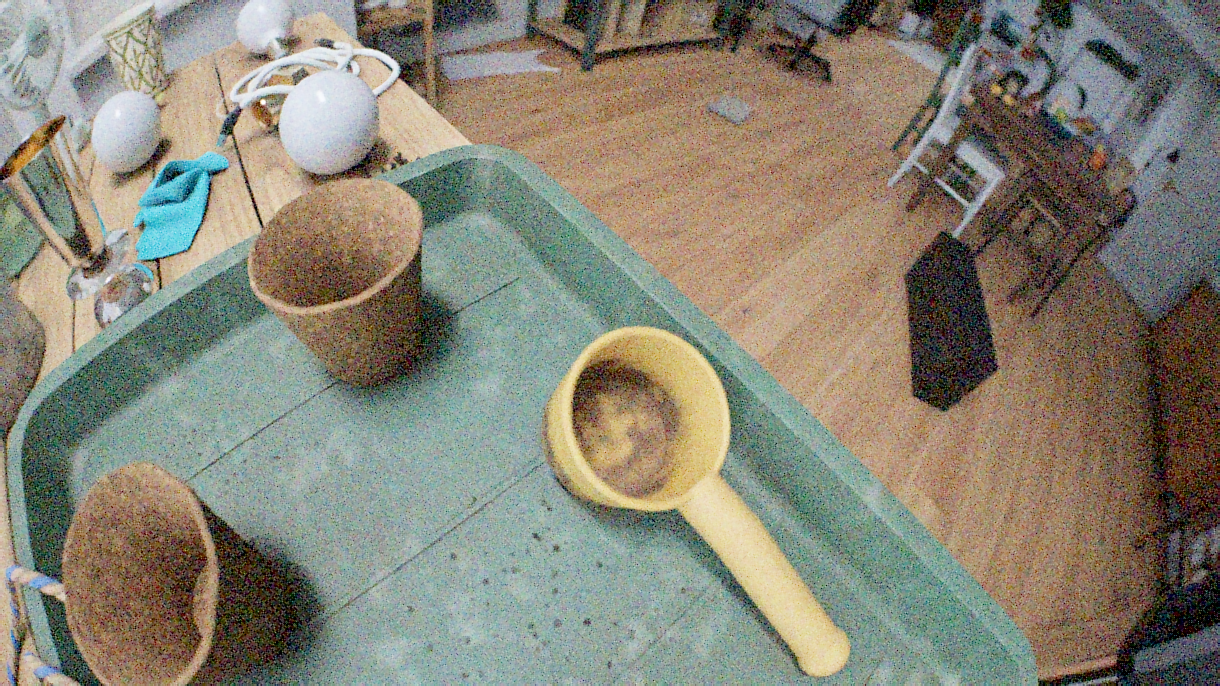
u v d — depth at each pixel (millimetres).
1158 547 1198
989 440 1353
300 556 166
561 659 169
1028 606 1001
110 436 158
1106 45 3633
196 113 336
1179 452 1207
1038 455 1362
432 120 371
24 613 77
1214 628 228
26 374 141
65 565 69
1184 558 849
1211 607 325
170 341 182
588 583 191
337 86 257
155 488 109
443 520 193
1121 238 2503
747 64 2794
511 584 184
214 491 168
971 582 175
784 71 2888
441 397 227
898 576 192
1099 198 1288
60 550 101
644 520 213
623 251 253
